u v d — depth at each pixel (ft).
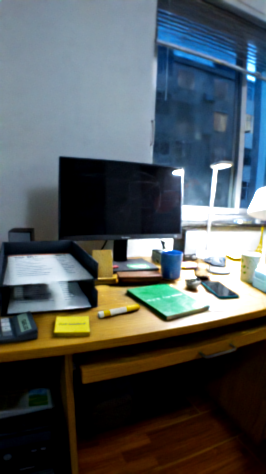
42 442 2.083
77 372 3.359
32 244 3.098
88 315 2.232
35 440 2.049
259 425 3.366
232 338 2.473
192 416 4.003
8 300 2.370
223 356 4.144
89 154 3.861
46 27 3.252
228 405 3.984
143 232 3.785
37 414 2.208
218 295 2.743
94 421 3.377
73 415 2.051
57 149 3.675
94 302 2.454
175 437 3.579
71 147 3.743
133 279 3.013
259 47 4.741
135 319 2.209
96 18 3.467
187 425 3.813
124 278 2.983
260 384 3.409
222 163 3.378
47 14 3.215
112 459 3.172
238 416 3.761
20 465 2.044
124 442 3.466
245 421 3.619
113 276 3.318
